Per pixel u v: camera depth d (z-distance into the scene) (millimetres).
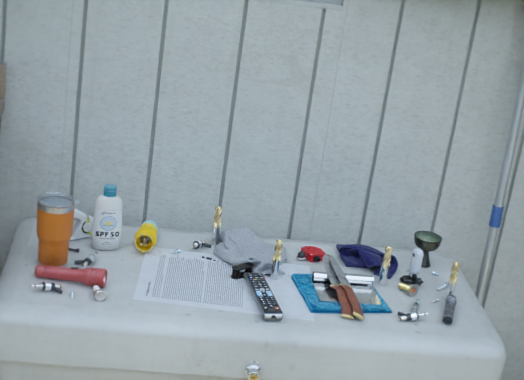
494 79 2783
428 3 2689
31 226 2659
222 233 2699
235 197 2847
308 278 2569
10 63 2653
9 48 2639
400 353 2350
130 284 2430
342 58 2725
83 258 2525
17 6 2600
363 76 2748
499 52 2755
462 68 2763
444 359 2365
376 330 2380
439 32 2721
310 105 2776
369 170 2851
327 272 2552
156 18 2643
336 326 2372
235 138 2783
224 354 2310
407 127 2813
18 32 2625
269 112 2763
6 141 2730
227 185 2831
